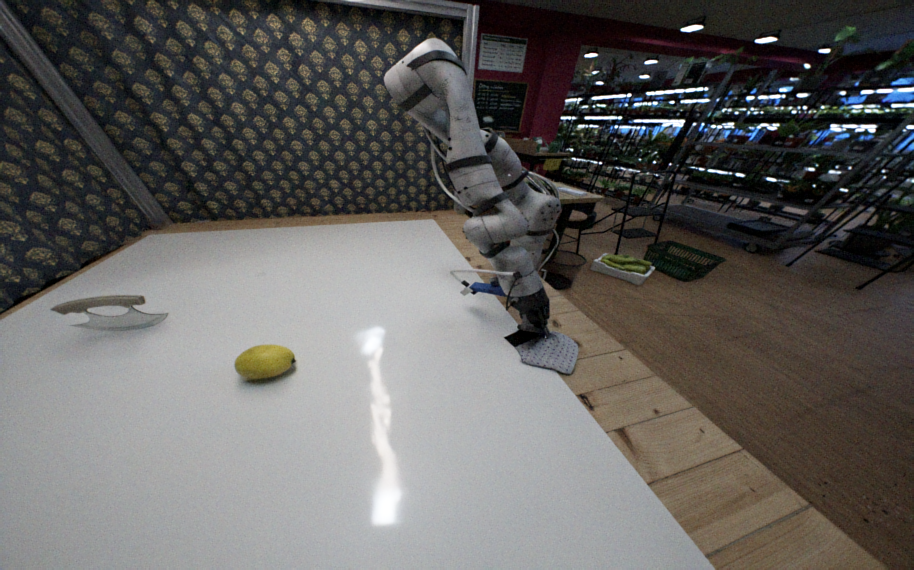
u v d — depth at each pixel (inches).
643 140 289.19
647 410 18.34
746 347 57.88
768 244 95.96
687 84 114.16
